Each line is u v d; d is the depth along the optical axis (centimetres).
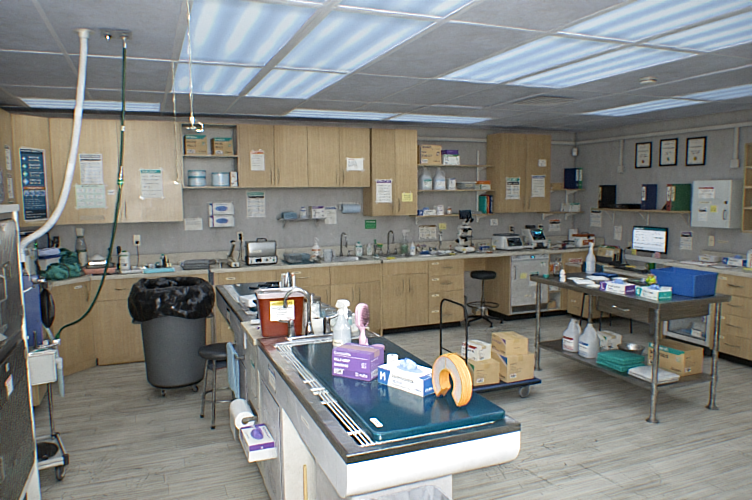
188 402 471.8
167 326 470.5
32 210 544.8
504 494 324.2
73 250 605.7
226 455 375.7
